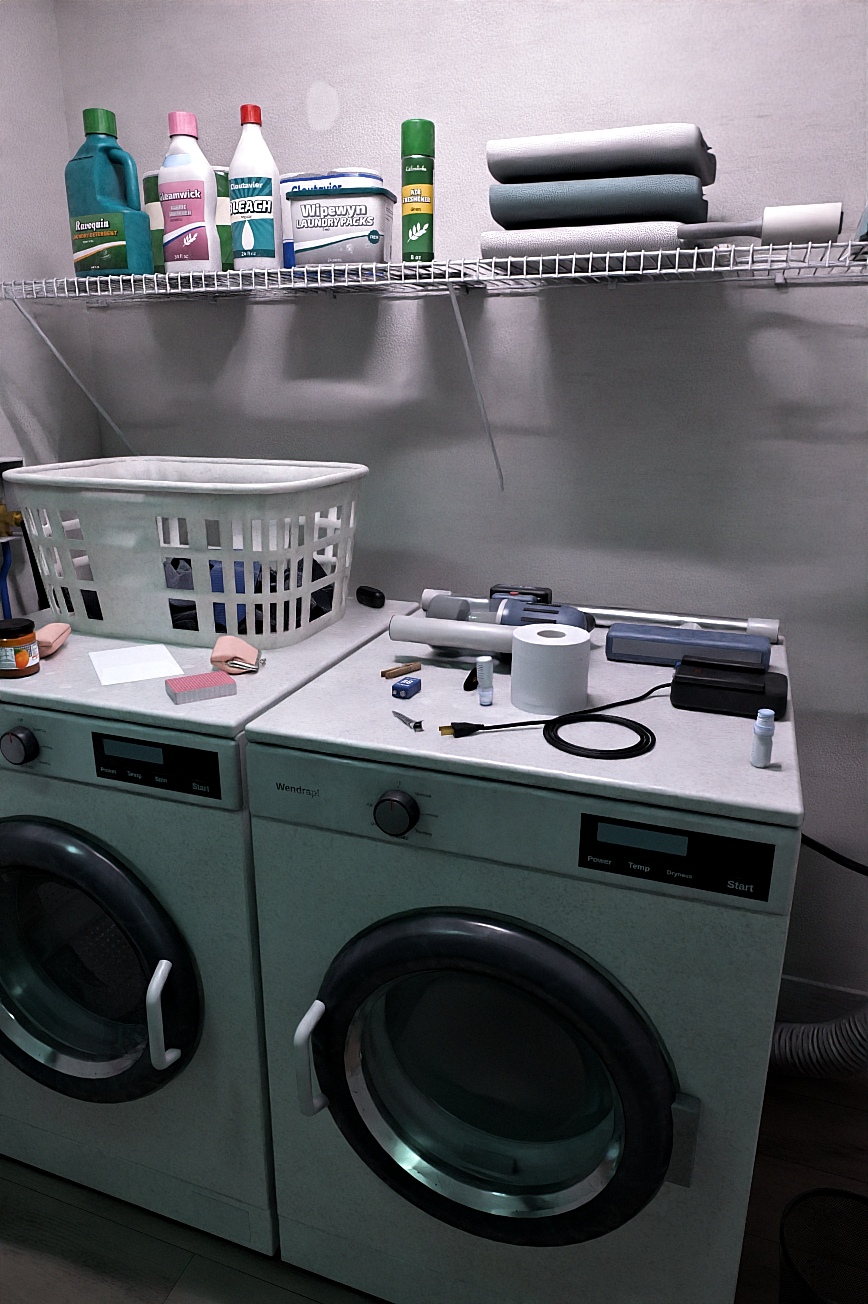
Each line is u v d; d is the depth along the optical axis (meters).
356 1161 1.286
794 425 1.618
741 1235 1.085
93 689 1.257
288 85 1.764
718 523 1.713
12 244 1.852
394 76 1.689
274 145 1.808
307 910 1.182
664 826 0.961
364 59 1.700
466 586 1.935
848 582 1.661
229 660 1.312
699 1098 1.042
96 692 1.244
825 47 1.444
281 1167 1.347
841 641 1.695
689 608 1.779
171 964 1.248
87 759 1.238
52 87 1.909
